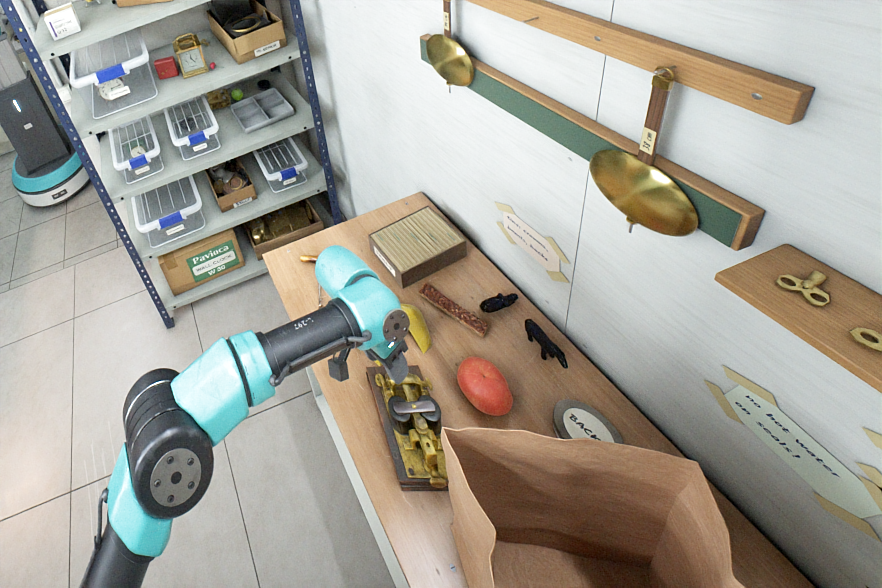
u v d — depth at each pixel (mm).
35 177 2680
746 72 437
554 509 584
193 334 1822
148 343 1845
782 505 566
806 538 552
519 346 846
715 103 482
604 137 602
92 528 1395
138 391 584
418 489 719
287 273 1108
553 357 815
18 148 2653
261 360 572
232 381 554
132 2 1410
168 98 1444
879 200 390
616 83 581
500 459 552
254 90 1864
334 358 691
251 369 564
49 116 2657
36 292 2233
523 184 817
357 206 1792
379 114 1297
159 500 505
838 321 402
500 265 978
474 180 959
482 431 536
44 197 2670
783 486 556
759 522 604
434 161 1092
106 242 2379
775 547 584
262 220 1981
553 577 613
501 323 886
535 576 618
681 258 579
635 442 699
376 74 1226
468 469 590
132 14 1352
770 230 475
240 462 1427
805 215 442
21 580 1340
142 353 1817
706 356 594
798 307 418
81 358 1874
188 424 528
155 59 1715
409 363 874
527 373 808
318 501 1298
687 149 526
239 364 570
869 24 361
